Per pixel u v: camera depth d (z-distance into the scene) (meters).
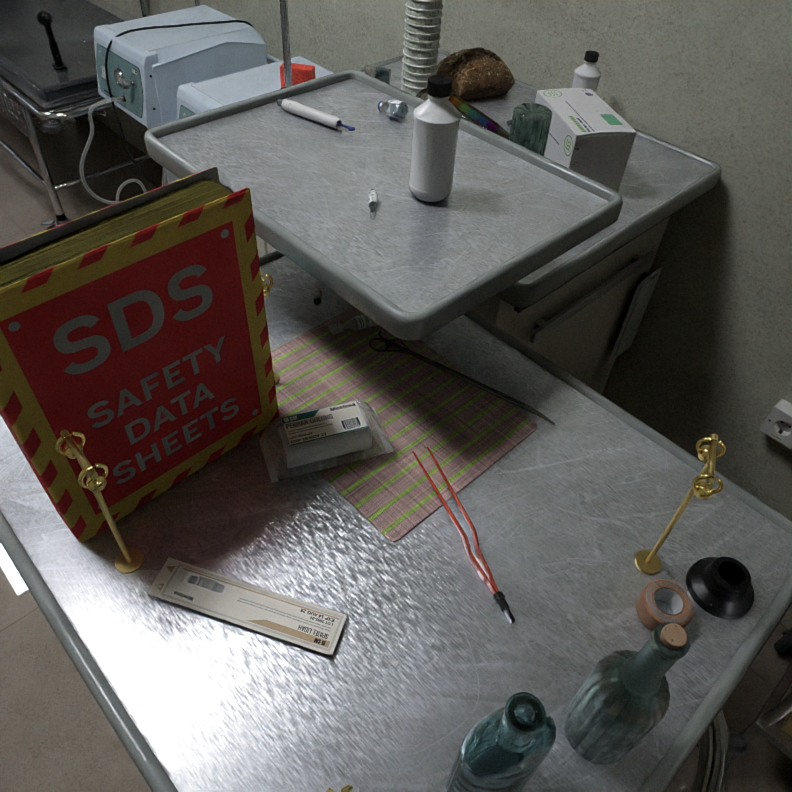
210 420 0.720
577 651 0.628
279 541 0.696
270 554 0.685
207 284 0.612
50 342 0.528
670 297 1.605
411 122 1.000
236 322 0.667
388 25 1.848
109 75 2.059
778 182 1.298
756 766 1.571
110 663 0.599
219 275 0.617
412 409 0.834
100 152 3.524
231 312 0.654
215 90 1.729
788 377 1.477
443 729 0.574
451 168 0.810
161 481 0.717
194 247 0.579
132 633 0.620
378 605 0.652
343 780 0.543
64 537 0.686
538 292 1.032
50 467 0.597
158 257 0.558
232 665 0.604
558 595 0.668
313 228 0.785
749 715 1.654
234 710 0.577
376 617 0.643
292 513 0.721
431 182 0.811
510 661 0.619
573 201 0.859
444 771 0.551
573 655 0.626
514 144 0.939
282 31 1.340
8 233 2.965
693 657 0.629
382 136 0.963
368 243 0.769
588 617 0.653
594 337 1.539
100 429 0.615
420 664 0.613
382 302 0.677
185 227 0.561
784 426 1.517
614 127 1.144
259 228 0.787
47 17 2.193
